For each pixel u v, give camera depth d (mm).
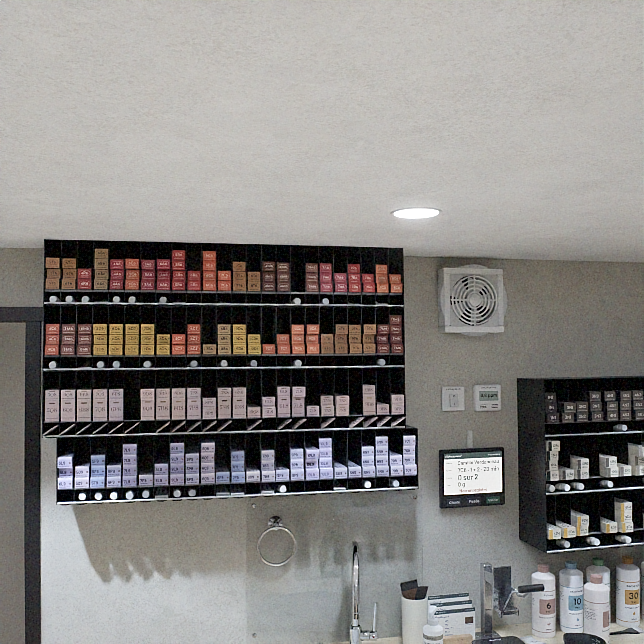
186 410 2001
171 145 1094
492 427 2380
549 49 751
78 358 1987
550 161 1196
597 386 2309
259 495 2021
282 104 919
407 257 2349
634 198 1481
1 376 2923
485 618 2237
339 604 2239
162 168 1228
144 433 1965
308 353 2073
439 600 2260
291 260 2264
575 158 1177
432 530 2317
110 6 651
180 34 713
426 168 1242
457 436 2352
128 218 1670
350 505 2264
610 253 2302
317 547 2234
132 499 1973
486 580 2227
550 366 2437
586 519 2240
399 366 2129
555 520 2252
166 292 2011
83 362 2092
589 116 966
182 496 2016
